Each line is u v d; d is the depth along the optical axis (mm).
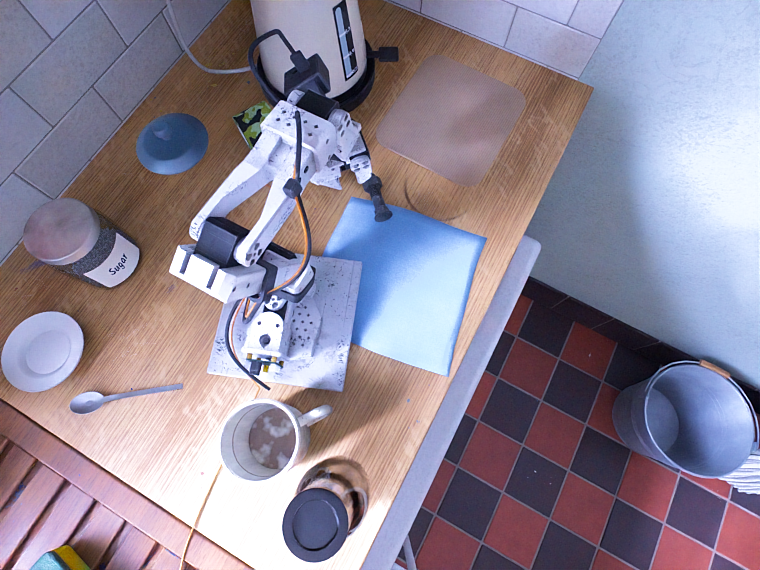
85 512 504
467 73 690
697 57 582
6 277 587
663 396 1404
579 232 1053
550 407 1399
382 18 729
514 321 1486
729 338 1123
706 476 1105
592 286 1244
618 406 1349
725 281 941
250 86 686
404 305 575
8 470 517
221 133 659
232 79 690
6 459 520
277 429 522
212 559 485
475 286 584
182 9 665
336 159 416
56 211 499
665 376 1297
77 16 534
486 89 681
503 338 1468
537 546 1278
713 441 1238
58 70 543
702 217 819
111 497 504
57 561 460
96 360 553
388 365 552
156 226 611
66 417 532
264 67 630
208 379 546
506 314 634
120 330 565
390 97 679
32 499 507
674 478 1334
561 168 895
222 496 505
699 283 992
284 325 487
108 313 572
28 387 530
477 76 689
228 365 540
